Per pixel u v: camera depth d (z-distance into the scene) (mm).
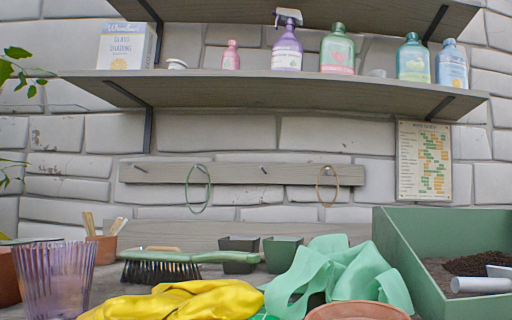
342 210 810
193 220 711
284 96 697
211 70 566
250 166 747
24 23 668
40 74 676
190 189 742
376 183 826
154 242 690
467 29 892
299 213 792
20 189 664
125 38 602
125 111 725
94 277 449
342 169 785
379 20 762
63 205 684
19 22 668
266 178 753
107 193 706
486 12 906
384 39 841
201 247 711
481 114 890
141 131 721
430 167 839
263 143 776
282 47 653
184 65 639
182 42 746
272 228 742
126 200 712
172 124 738
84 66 698
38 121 673
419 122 837
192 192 742
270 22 766
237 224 728
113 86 571
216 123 759
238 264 543
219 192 756
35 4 676
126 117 715
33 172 669
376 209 646
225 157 759
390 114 845
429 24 768
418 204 849
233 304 309
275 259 558
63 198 691
